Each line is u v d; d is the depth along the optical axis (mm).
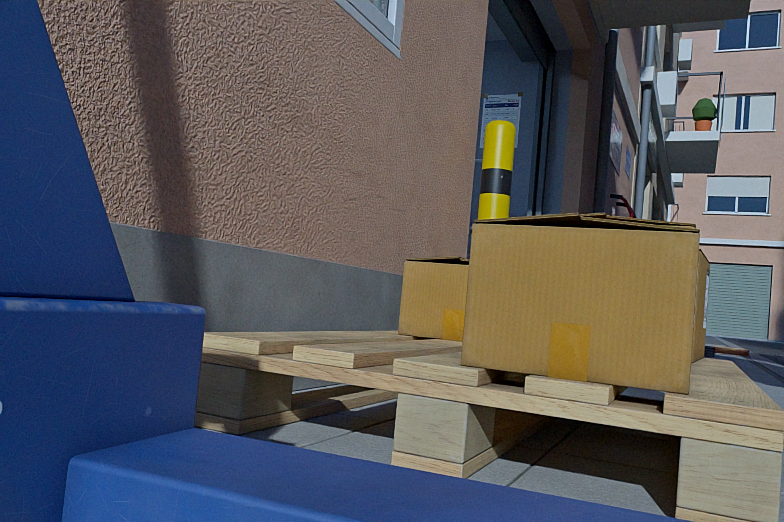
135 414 561
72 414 499
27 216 486
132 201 1048
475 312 893
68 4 923
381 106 1818
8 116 466
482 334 887
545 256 863
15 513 458
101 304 523
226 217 1257
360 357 953
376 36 1766
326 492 469
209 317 1222
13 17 464
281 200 1417
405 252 2027
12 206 474
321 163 1554
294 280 1470
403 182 1981
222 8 1211
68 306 490
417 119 2047
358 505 447
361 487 490
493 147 2387
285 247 1441
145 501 471
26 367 458
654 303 808
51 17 901
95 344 515
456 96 2346
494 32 5142
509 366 869
